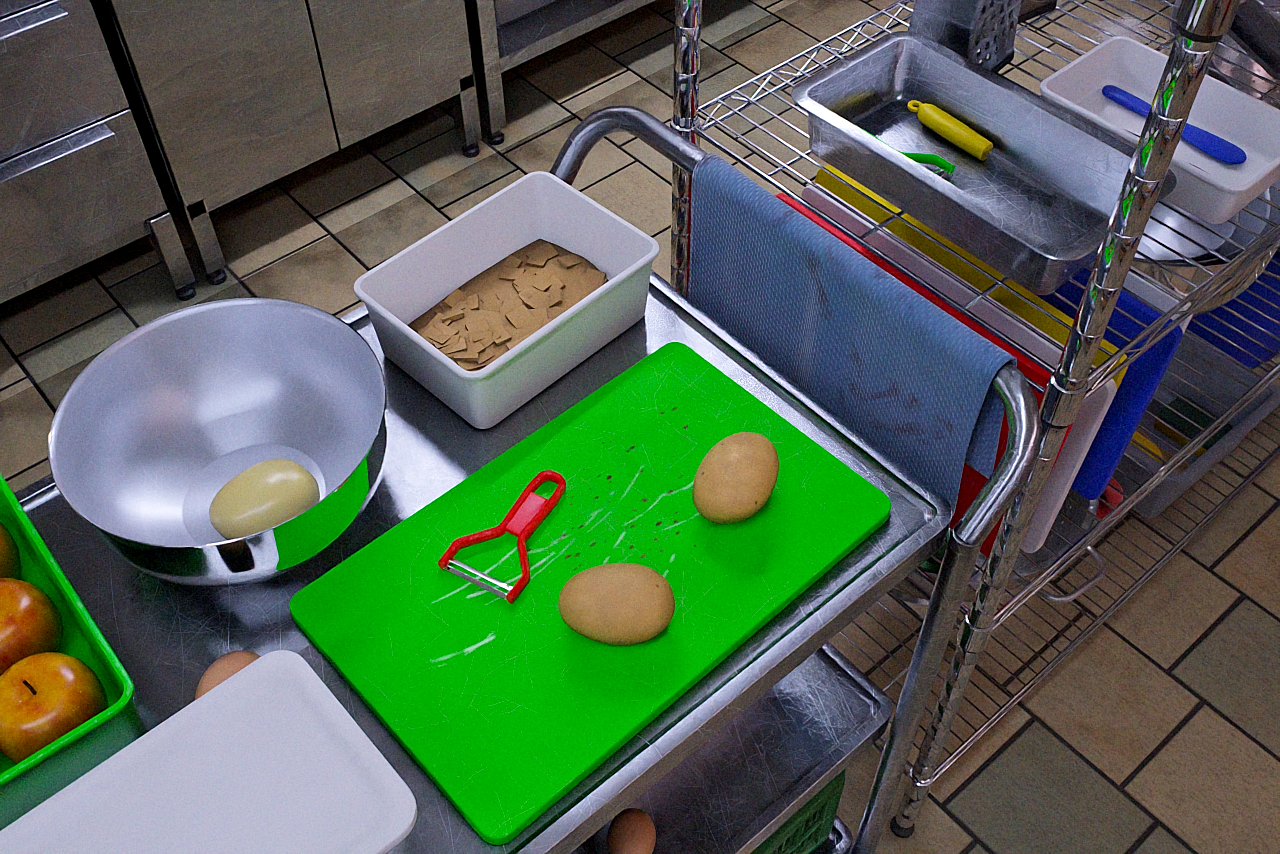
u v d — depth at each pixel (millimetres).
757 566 934
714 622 903
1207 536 2003
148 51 2027
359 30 2275
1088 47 2912
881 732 1216
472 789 821
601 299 1048
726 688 874
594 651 888
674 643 892
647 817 1111
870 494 978
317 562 955
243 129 2233
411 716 856
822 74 1191
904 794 1617
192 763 751
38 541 884
